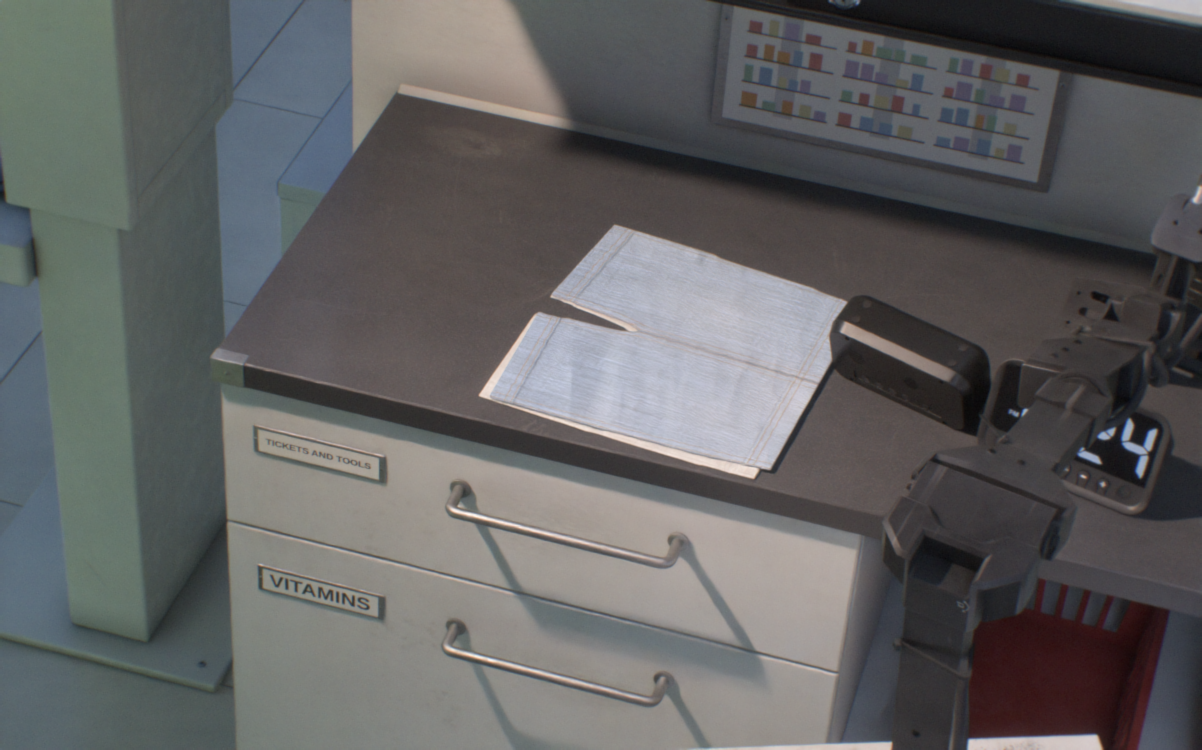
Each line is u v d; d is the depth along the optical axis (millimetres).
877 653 2459
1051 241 2346
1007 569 1578
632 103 2417
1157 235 1924
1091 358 1816
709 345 2187
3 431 3434
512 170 2387
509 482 2141
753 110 2372
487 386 2131
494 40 2420
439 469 2156
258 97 4107
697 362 2168
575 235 2311
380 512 2207
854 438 2109
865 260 2307
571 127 2447
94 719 3038
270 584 2299
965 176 2359
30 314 3634
